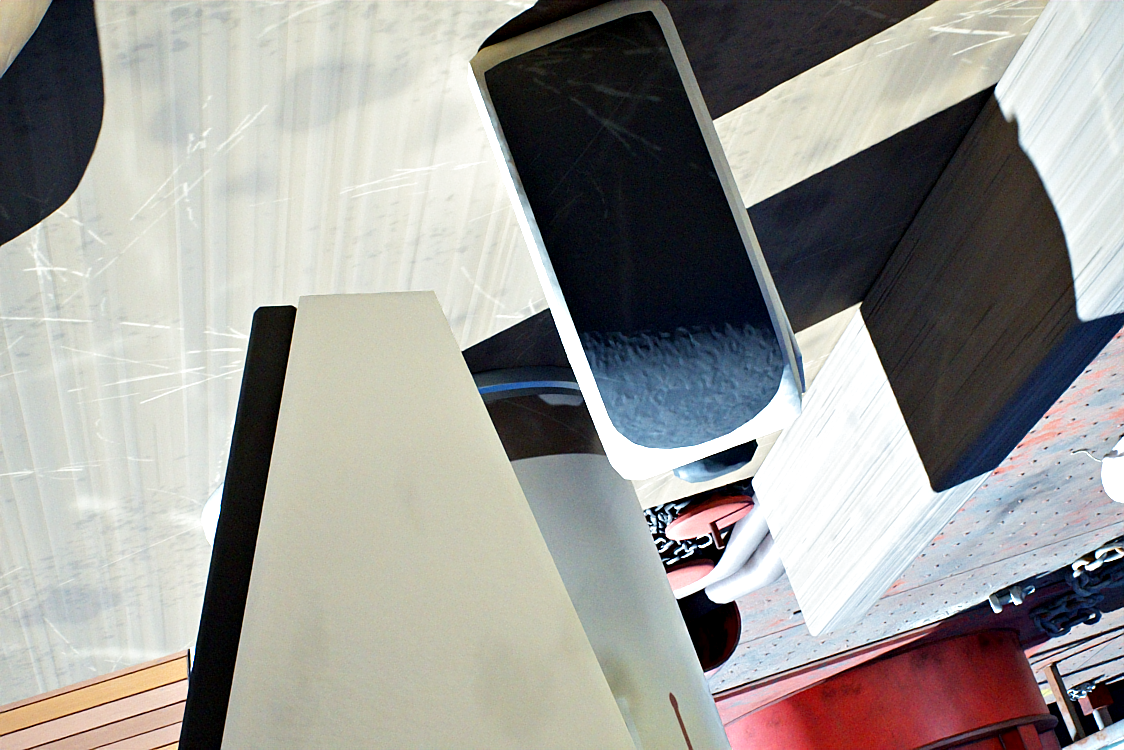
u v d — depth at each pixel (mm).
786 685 6153
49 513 554
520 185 400
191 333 484
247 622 89
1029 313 521
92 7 357
